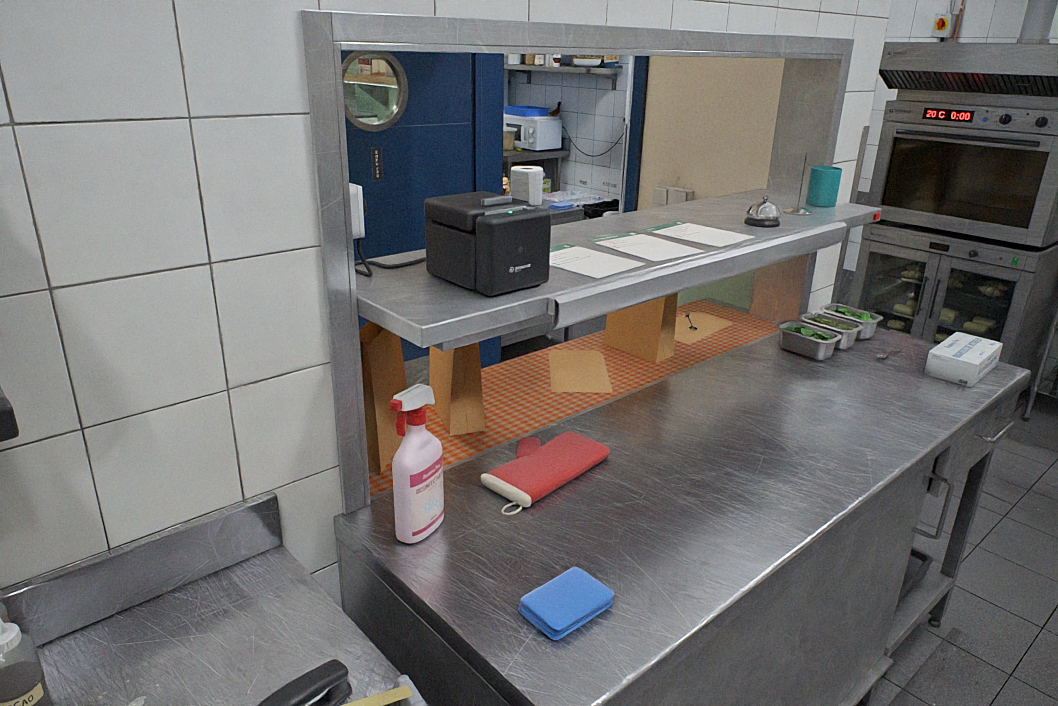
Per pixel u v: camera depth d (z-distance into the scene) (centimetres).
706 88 248.9
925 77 338.2
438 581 118.5
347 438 129.8
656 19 151.9
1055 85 304.5
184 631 107.6
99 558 106.9
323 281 119.1
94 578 106.7
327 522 133.9
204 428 113.0
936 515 296.3
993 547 277.8
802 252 175.9
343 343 123.6
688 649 109.7
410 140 324.7
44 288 93.4
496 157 363.6
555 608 110.1
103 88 91.2
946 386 193.2
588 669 102.4
